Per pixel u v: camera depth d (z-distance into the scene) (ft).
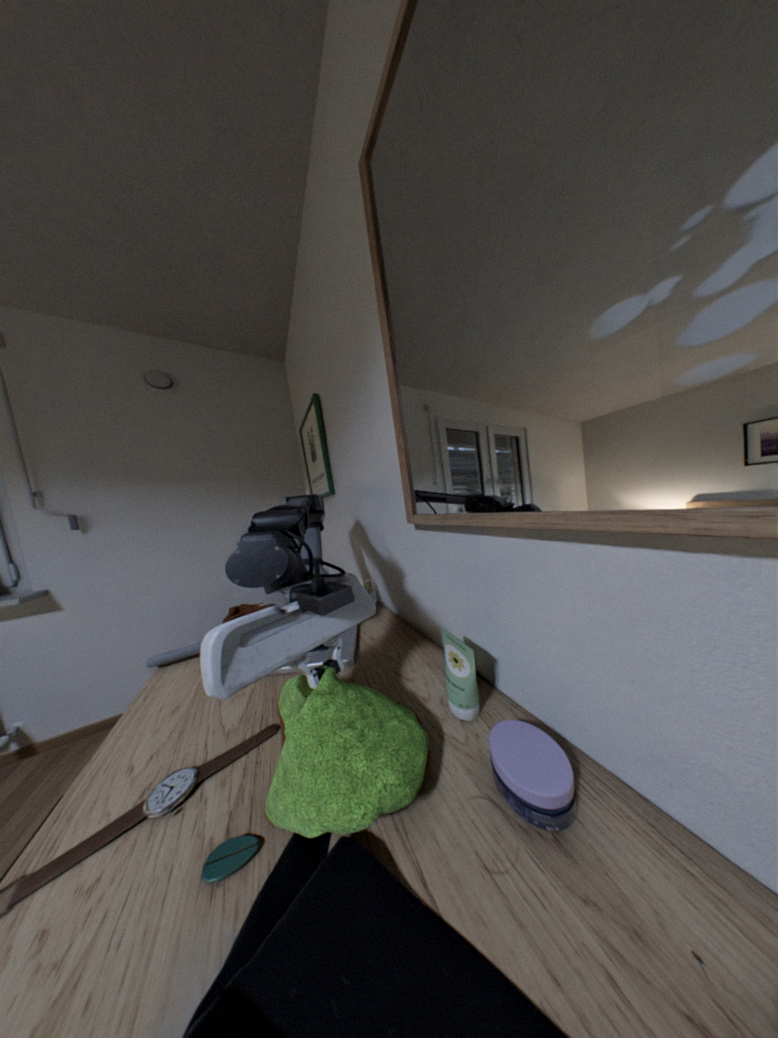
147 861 0.603
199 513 3.988
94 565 3.418
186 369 3.914
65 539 3.289
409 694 1.070
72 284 2.852
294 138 1.883
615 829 0.593
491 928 0.470
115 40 1.450
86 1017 0.415
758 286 0.372
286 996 0.397
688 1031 0.368
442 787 0.710
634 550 0.595
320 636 0.866
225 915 0.511
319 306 2.357
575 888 0.509
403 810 0.663
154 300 3.138
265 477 4.456
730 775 0.516
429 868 0.554
